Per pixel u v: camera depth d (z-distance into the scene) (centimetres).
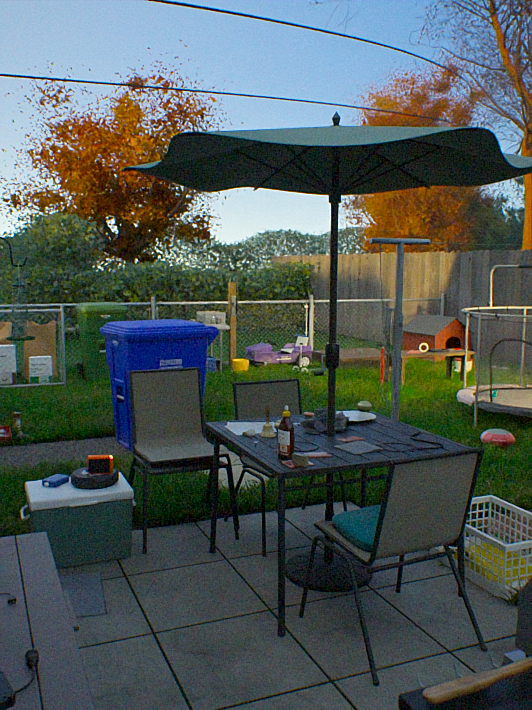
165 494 457.4
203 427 435.1
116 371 601.9
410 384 864.3
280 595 296.4
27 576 221.5
